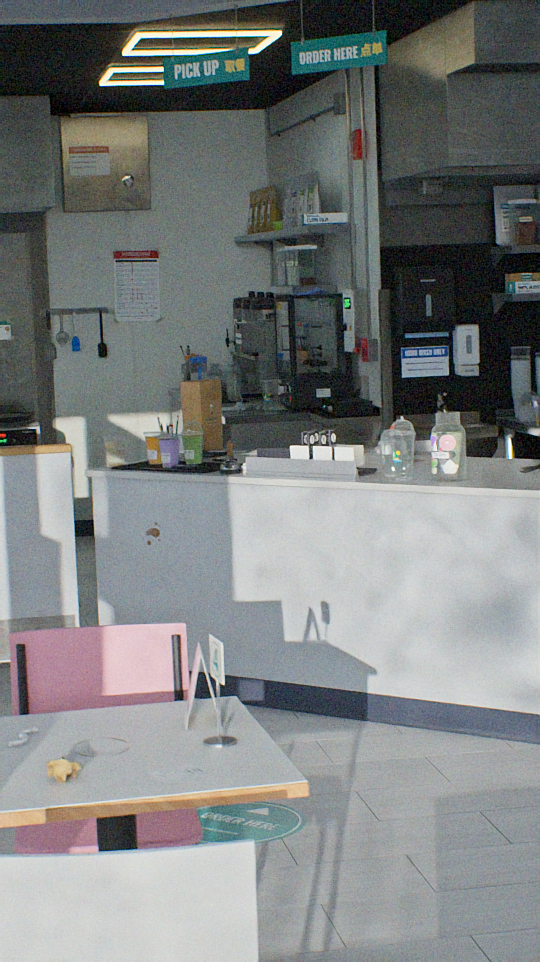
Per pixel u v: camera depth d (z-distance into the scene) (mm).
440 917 4350
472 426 8273
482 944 4168
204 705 3565
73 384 10805
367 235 8309
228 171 10835
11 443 10111
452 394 8347
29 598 6818
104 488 6833
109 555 6860
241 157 10840
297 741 6012
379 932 4268
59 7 6609
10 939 2480
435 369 8317
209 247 10865
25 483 6766
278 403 9325
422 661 6098
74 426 10834
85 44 7477
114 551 6842
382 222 8193
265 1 6388
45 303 10720
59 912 2460
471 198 8249
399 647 6145
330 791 5427
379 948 4168
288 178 10277
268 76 9002
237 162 10839
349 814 5192
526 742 5883
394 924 4315
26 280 10682
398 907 4428
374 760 5747
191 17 6797
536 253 8346
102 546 6875
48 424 10804
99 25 6922
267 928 4321
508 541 5850
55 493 6791
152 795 2966
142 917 2469
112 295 10789
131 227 10764
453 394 8348
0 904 2462
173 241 10820
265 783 3010
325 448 6319
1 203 9533
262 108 10790
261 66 8543
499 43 6661
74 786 3035
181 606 6684
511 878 4605
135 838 3272
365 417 8315
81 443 10854
